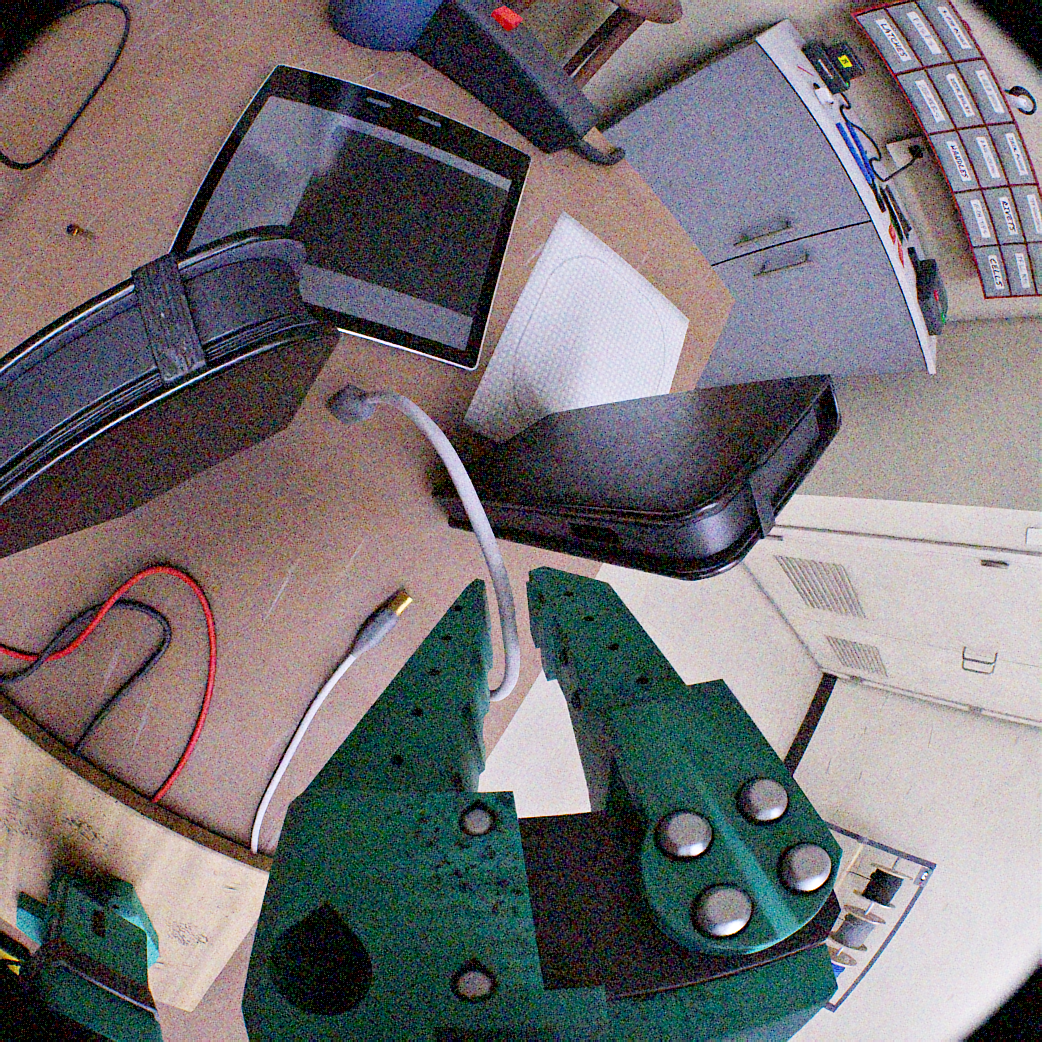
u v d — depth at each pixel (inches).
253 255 2.04
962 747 61.56
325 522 7.99
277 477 7.50
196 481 6.77
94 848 4.86
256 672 7.44
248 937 6.97
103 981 2.26
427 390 8.77
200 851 6.10
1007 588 34.36
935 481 35.52
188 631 6.78
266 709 7.53
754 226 35.43
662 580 63.51
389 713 2.88
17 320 4.47
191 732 6.77
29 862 3.80
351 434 8.11
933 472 36.12
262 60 5.86
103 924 3.50
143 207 5.49
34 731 4.73
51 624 5.33
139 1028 1.97
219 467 6.96
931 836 55.54
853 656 78.83
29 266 4.38
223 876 6.29
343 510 8.14
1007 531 29.37
